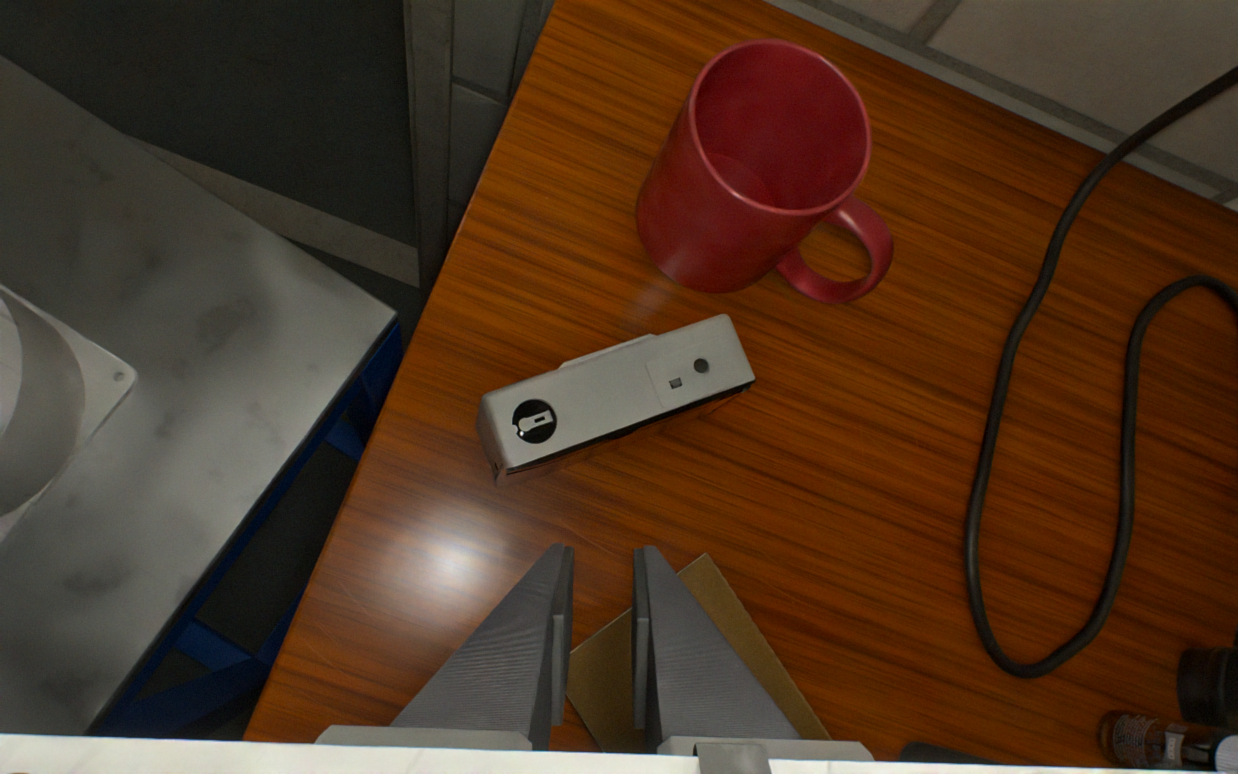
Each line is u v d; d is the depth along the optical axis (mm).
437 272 1061
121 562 432
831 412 430
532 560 384
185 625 474
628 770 74
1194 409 475
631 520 397
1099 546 444
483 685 113
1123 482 450
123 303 461
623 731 371
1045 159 494
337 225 1320
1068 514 444
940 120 485
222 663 1029
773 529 410
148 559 435
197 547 441
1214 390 481
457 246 410
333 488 1234
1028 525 438
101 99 1294
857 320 445
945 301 459
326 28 1395
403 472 381
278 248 485
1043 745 413
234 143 1320
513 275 413
